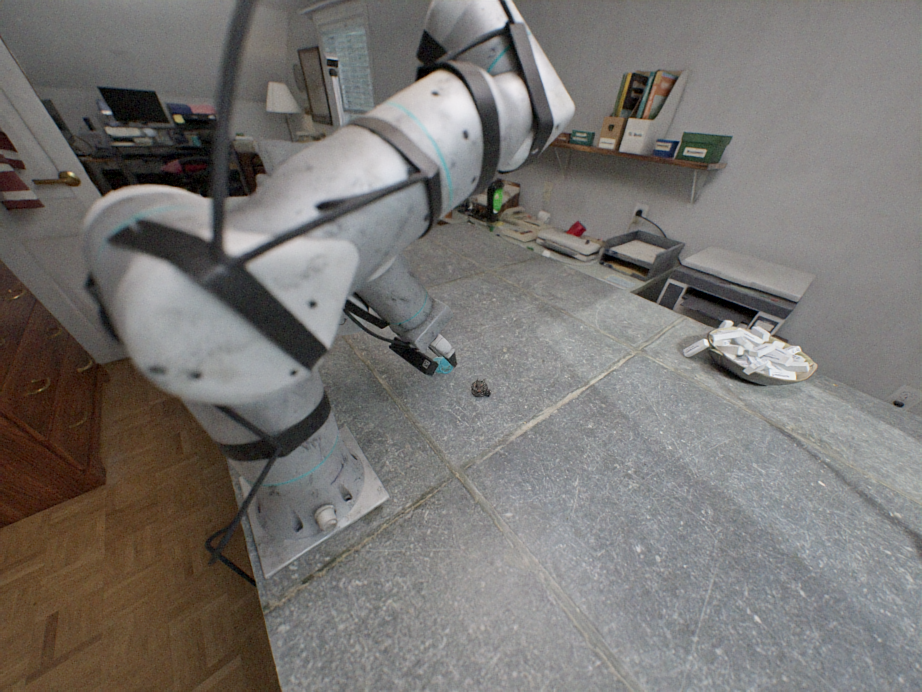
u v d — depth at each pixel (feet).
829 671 1.228
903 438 2.249
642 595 1.383
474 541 1.509
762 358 2.407
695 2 4.066
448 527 1.551
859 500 1.830
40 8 9.779
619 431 2.113
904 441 2.226
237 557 3.679
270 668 2.988
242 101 15.248
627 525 1.621
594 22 4.963
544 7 5.422
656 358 2.813
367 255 0.825
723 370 2.742
